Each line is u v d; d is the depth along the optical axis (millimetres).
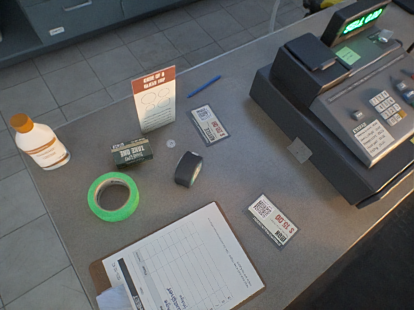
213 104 794
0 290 1313
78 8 1832
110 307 521
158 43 2182
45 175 648
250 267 594
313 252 626
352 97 656
